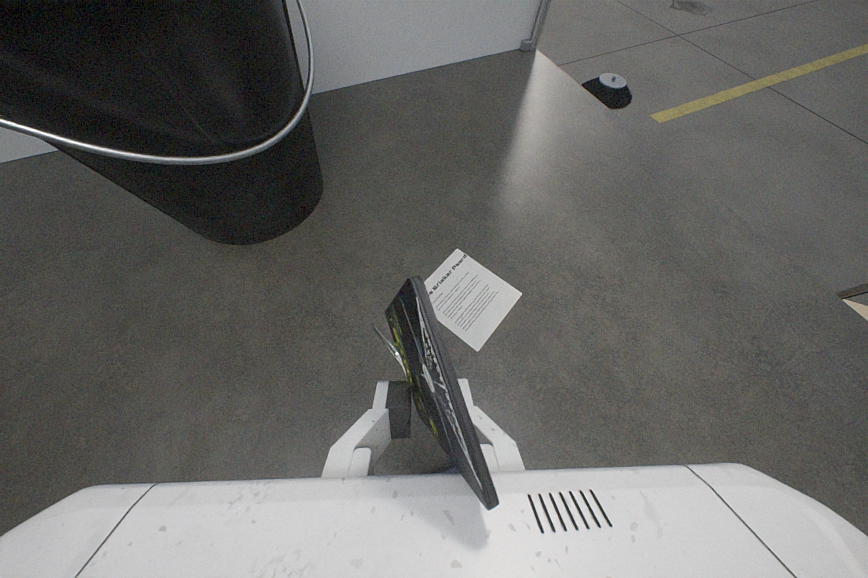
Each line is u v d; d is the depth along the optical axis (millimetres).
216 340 322
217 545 59
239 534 61
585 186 449
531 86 577
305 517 64
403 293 73
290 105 286
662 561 56
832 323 349
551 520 63
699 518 63
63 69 169
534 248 391
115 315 332
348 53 516
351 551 58
